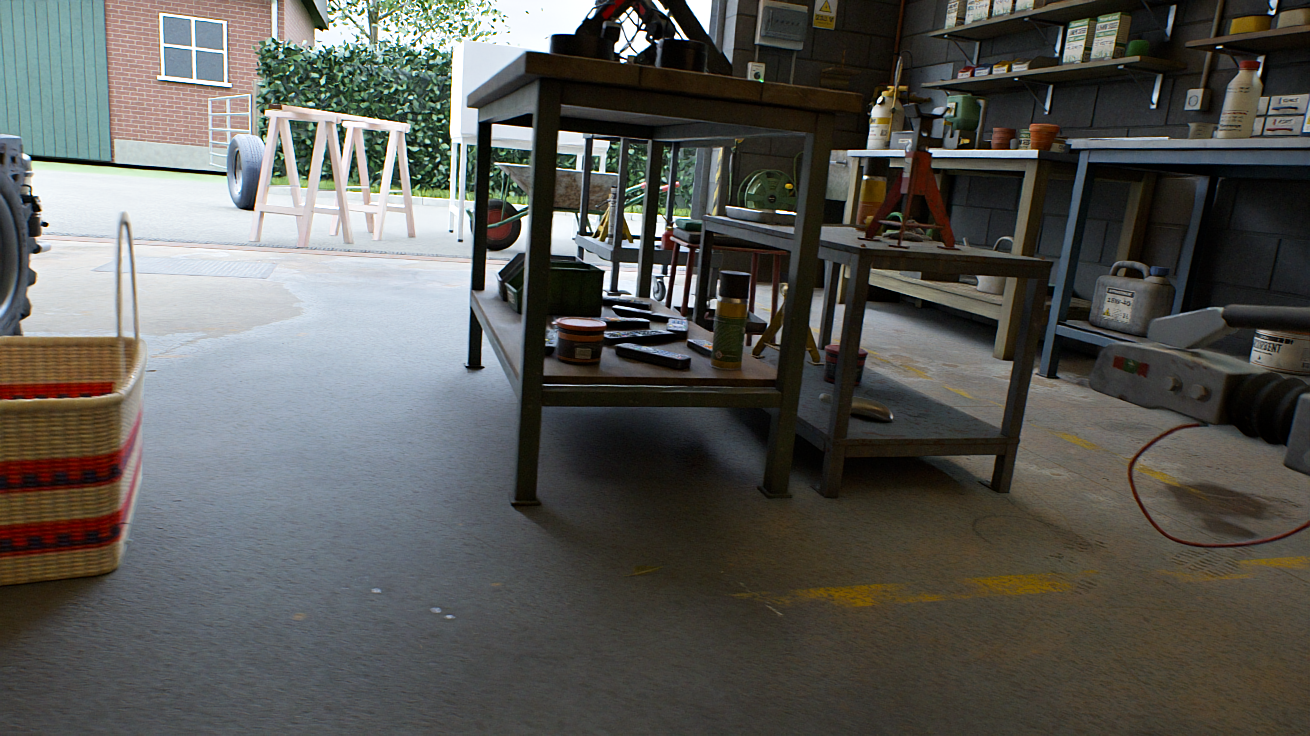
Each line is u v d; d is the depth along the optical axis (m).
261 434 1.839
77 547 1.179
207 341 2.620
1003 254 1.863
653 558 1.417
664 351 1.790
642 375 1.655
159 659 1.026
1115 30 3.505
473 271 2.528
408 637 1.121
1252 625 1.373
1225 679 1.201
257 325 2.908
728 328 1.749
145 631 1.081
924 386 2.906
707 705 1.034
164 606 1.141
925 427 1.886
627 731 0.972
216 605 1.155
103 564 1.201
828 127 1.592
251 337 2.725
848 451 1.752
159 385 2.125
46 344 1.443
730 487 1.778
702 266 2.504
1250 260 3.166
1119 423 2.635
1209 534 1.759
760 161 5.375
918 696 1.093
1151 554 1.626
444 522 1.482
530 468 1.577
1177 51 3.481
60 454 1.142
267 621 1.128
